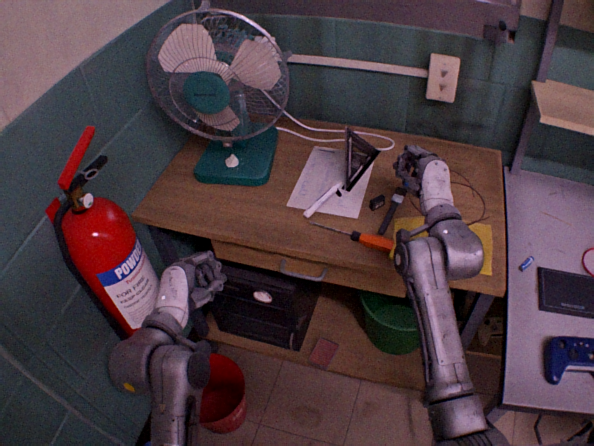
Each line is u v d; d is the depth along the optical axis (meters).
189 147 1.197
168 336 0.588
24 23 0.585
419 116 1.146
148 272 0.856
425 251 0.638
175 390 0.503
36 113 0.671
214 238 0.979
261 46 0.837
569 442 0.272
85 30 0.735
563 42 0.854
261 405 1.463
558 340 0.733
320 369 1.403
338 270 0.964
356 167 1.043
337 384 1.509
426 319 0.601
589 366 0.691
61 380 0.835
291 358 1.425
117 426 1.070
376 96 1.143
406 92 1.106
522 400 0.699
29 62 0.623
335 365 1.399
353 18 1.003
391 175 1.072
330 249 0.917
